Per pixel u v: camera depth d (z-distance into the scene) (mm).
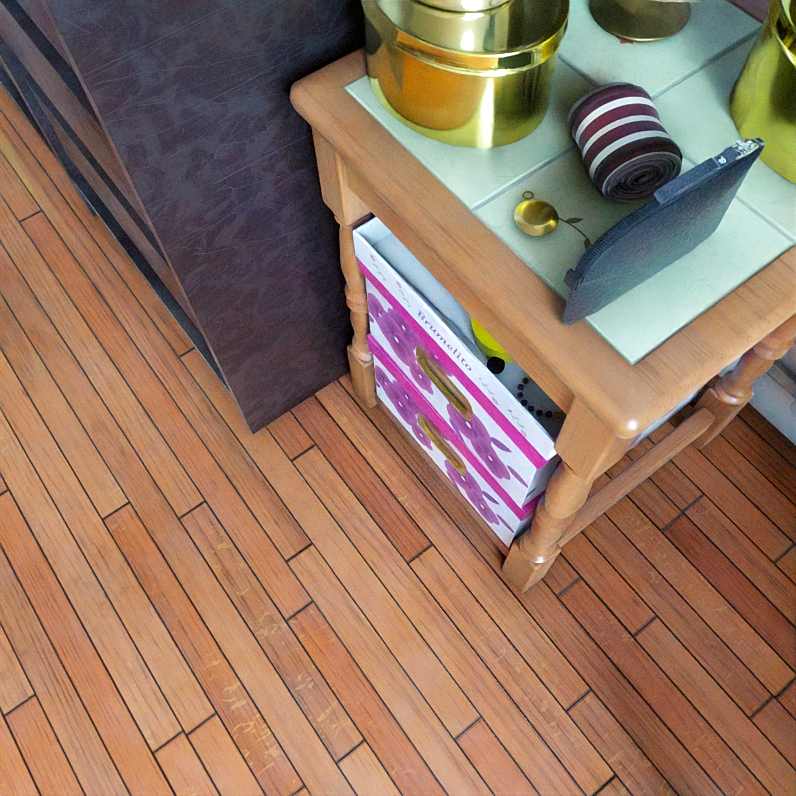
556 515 676
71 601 919
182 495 978
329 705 859
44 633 903
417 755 833
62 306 1118
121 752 841
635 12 588
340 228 720
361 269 735
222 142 608
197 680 876
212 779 829
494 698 858
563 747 833
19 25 692
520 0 494
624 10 591
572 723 844
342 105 565
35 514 971
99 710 862
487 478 783
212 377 1057
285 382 965
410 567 931
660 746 832
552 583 915
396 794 816
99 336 1092
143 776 830
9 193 1220
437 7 493
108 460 1003
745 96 529
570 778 819
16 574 939
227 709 859
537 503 754
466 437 769
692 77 571
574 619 896
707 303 478
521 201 520
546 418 629
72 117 754
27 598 923
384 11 492
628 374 456
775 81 493
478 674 870
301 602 912
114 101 521
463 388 694
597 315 476
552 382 527
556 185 526
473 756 831
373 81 561
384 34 499
